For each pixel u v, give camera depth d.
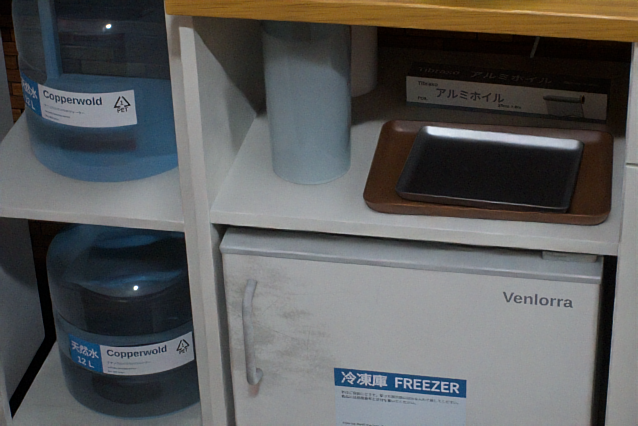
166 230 2.173
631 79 1.807
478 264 2.001
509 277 1.994
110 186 2.244
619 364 2.006
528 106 2.202
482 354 2.061
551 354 2.040
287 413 2.174
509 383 2.076
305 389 2.147
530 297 2.002
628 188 1.877
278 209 2.035
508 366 2.063
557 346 2.032
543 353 2.042
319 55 2.258
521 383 2.072
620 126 2.182
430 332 2.060
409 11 1.804
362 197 2.052
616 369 2.010
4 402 2.397
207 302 2.108
